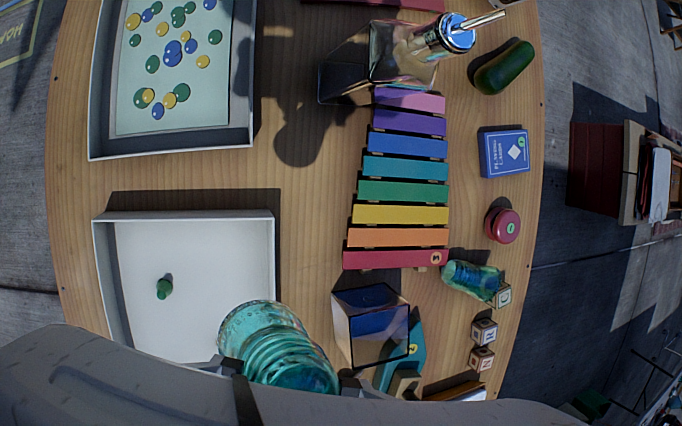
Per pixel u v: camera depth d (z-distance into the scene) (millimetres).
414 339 502
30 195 901
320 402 109
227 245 428
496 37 486
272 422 88
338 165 453
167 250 407
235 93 398
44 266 957
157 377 95
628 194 1144
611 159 1270
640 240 1971
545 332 1728
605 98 1592
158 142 382
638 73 1707
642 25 1699
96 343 100
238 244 432
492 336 543
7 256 887
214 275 429
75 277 374
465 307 554
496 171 502
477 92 492
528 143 513
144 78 355
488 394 626
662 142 1227
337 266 477
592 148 1380
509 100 511
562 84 1462
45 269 959
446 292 536
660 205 1125
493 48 488
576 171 1495
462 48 197
